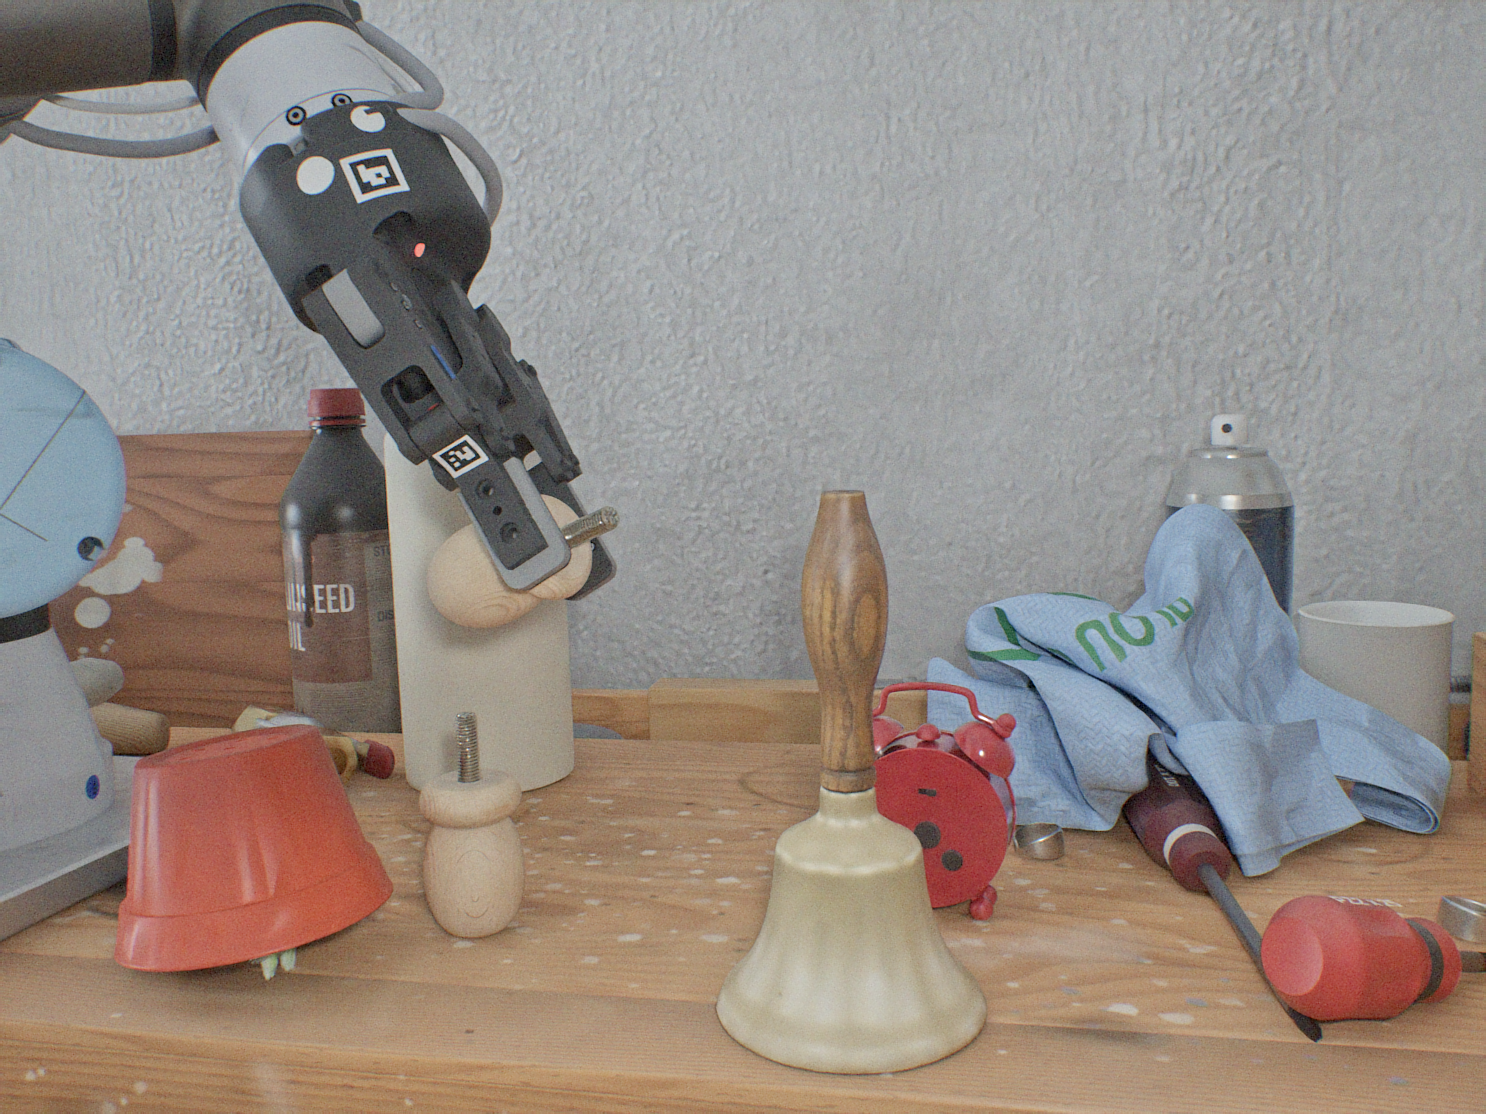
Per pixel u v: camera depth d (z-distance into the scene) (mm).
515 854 450
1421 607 683
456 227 432
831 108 798
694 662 864
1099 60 764
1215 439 582
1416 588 762
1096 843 525
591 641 878
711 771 643
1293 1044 361
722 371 834
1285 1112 327
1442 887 468
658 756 673
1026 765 534
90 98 898
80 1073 396
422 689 610
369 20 851
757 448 835
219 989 416
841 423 820
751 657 856
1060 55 768
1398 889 467
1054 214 780
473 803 437
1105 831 539
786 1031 360
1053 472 799
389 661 779
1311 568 774
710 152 819
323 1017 395
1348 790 582
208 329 902
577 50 826
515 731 611
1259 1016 377
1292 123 746
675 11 811
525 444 483
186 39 440
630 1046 371
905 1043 355
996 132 781
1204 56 749
